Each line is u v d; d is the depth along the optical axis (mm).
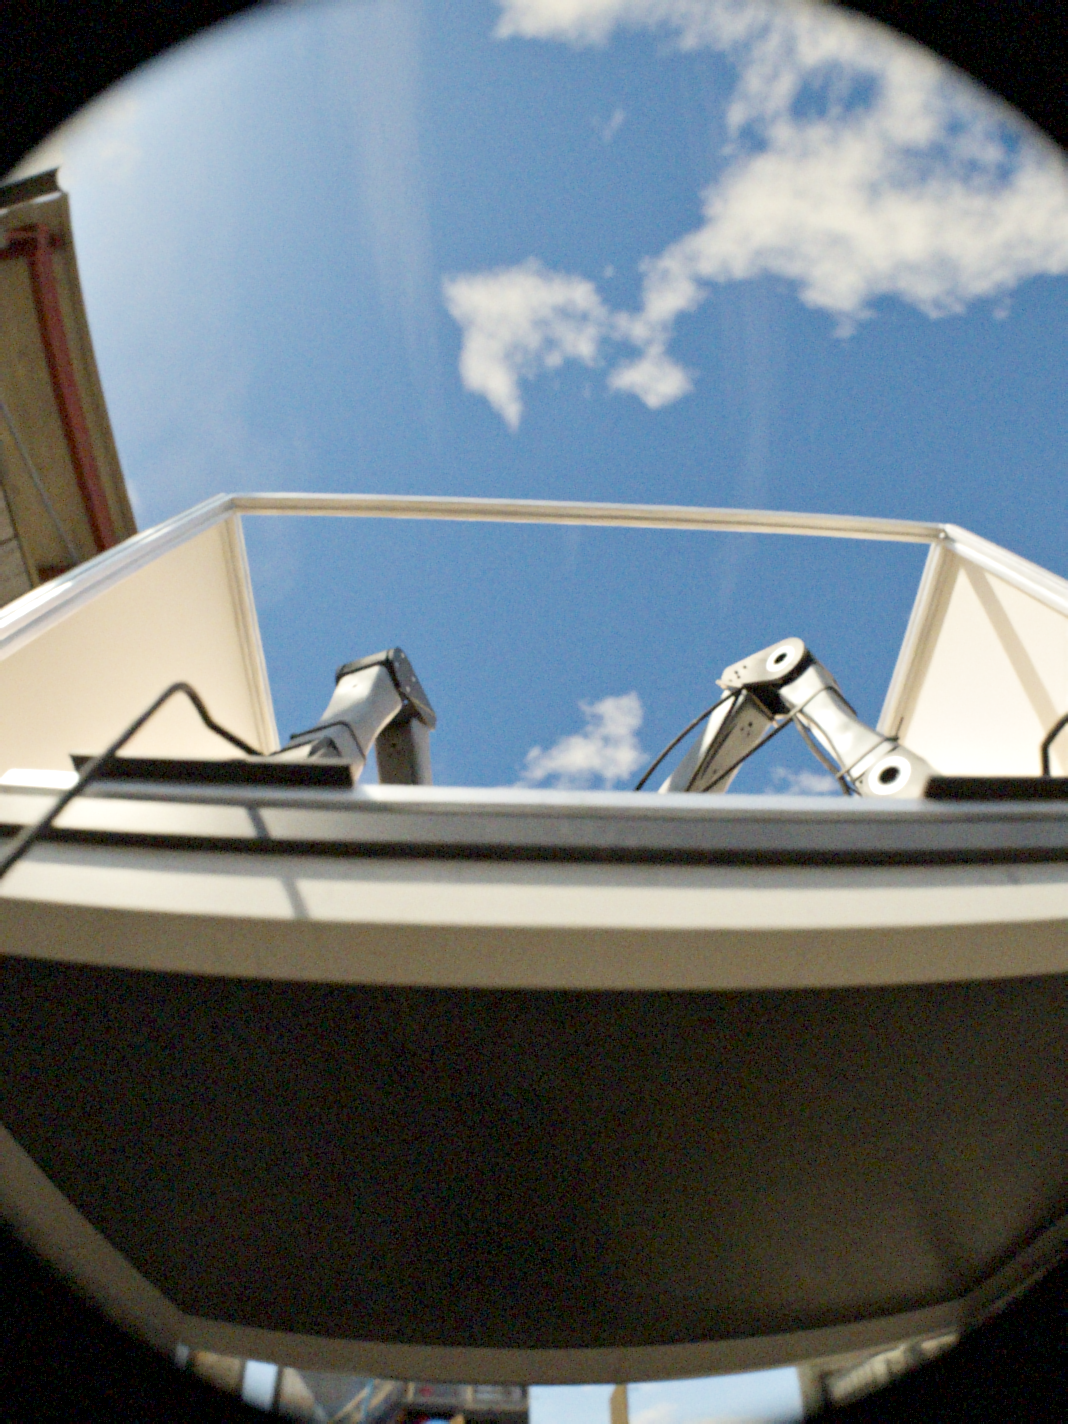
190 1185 551
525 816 370
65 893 311
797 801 413
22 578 2088
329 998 409
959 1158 550
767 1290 708
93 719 773
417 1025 422
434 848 348
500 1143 500
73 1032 434
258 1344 777
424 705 827
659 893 336
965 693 1099
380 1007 413
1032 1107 512
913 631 1218
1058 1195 637
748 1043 439
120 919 310
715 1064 450
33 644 660
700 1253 631
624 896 333
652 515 1102
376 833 352
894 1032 440
